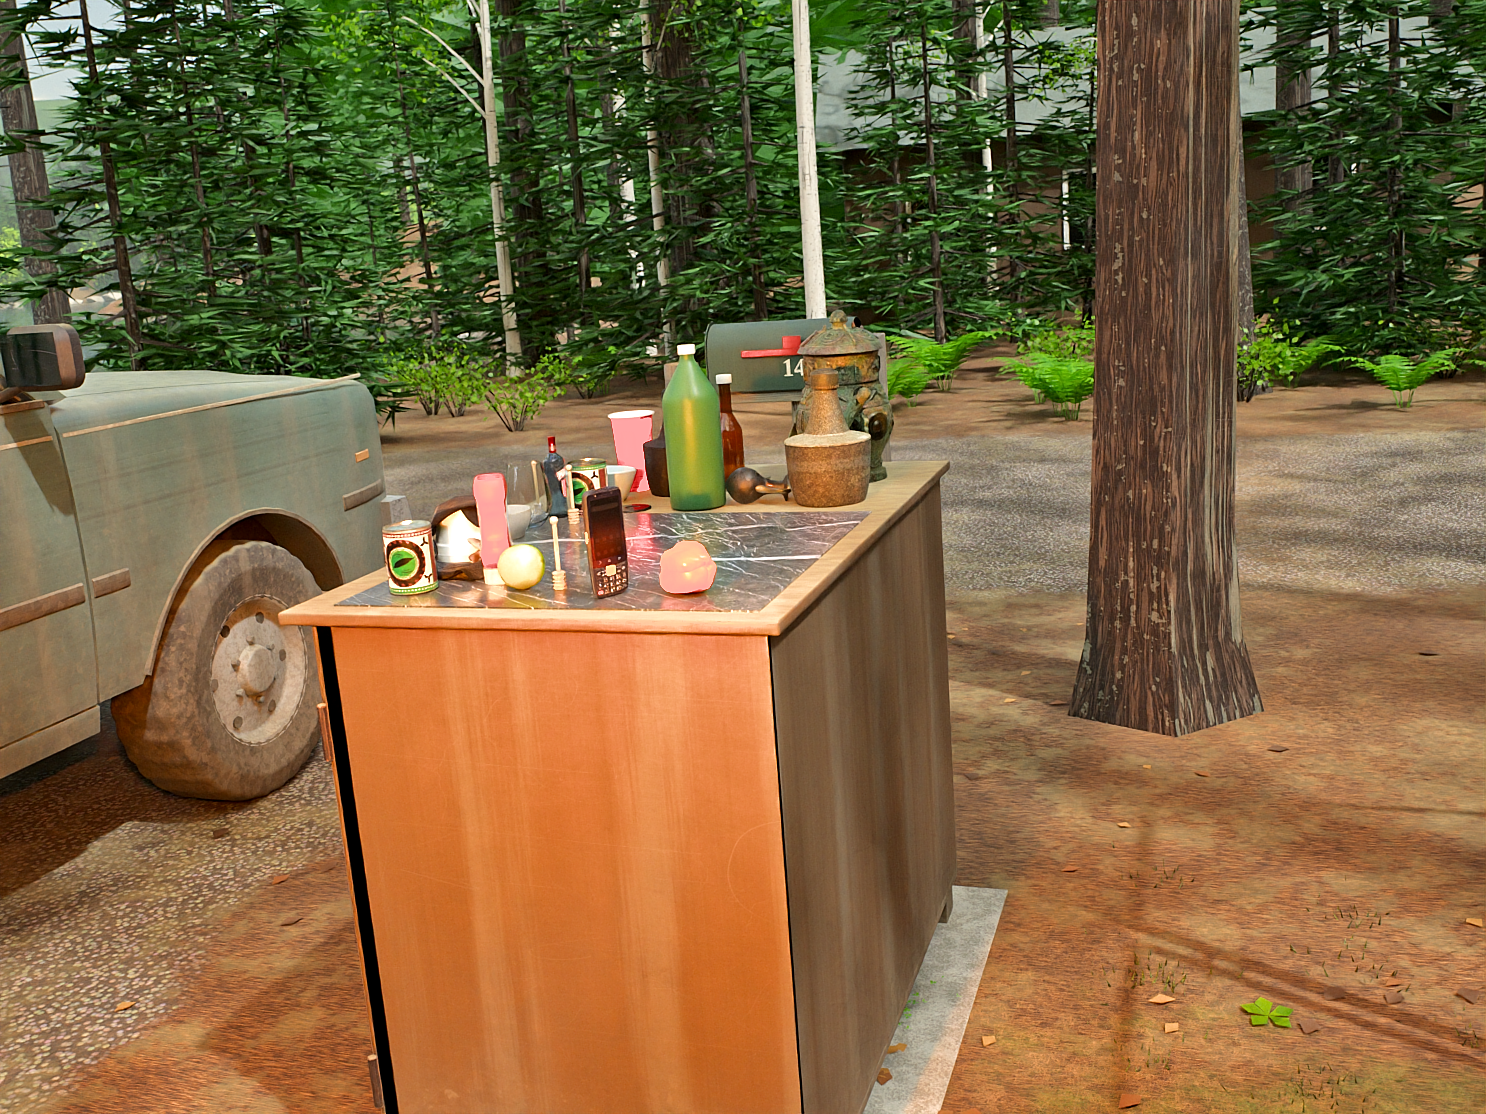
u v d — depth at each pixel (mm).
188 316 10271
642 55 15455
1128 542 4232
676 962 2051
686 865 2009
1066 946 3028
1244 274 11442
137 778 4503
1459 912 3045
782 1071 2036
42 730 3447
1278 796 3709
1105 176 4056
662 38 15162
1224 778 3852
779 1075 2039
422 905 2177
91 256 17736
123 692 3897
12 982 3225
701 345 14200
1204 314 4047
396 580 2144
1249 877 3276
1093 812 3697
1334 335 11794
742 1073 2059
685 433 2630
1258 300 13628
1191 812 3651
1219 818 3603
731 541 2361
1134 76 3936
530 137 19163
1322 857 3347
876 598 2469
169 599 3798
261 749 4210
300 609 2125
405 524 2183
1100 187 4074
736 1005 2035
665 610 1952
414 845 2155
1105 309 4138
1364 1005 2723
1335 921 3047
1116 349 4138
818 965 2113
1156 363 4059
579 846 2059
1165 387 4053
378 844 2177
